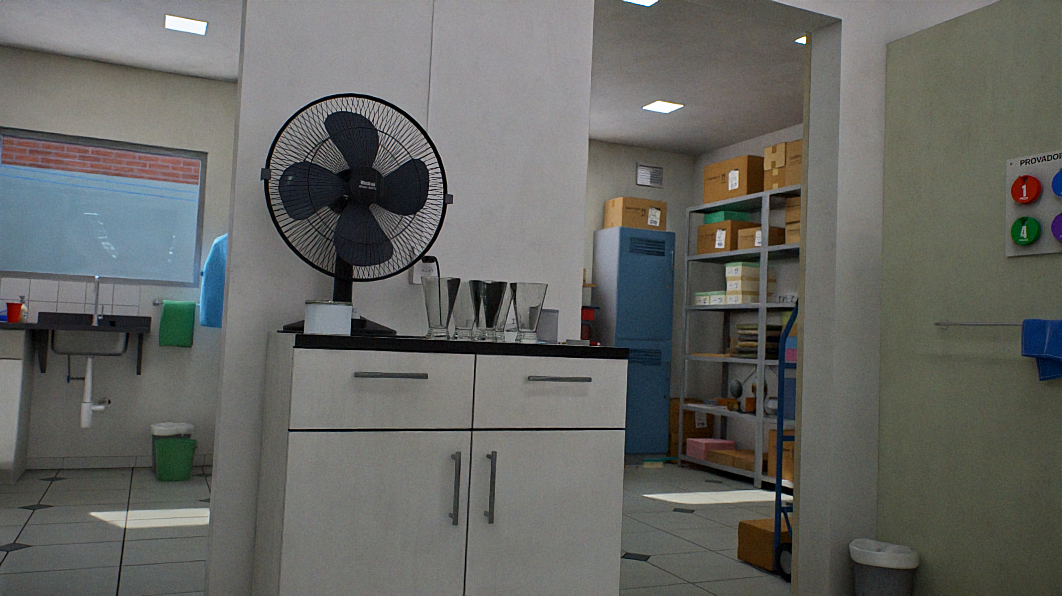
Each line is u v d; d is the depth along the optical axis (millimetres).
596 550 2008
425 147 2329
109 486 4637
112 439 5231
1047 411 2443
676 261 7026
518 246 2436
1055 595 2390
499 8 2436
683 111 5799
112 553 3302
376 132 2062
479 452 1892
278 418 1873
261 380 2127
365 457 1784
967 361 2690
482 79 2407
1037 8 2552
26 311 4985
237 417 2101
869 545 2899
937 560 2745
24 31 4782
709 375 6759
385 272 2048
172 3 4261
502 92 2431
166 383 5369
